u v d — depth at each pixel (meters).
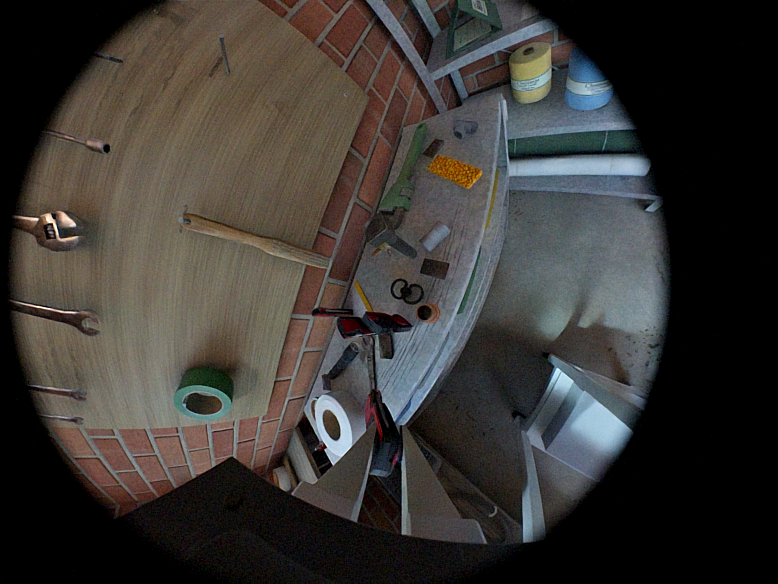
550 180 0.443
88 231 0.104
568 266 0.432
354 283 0.420
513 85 0.283
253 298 0.288
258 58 0.149
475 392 0.657
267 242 0.243
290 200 0.274
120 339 0.154
